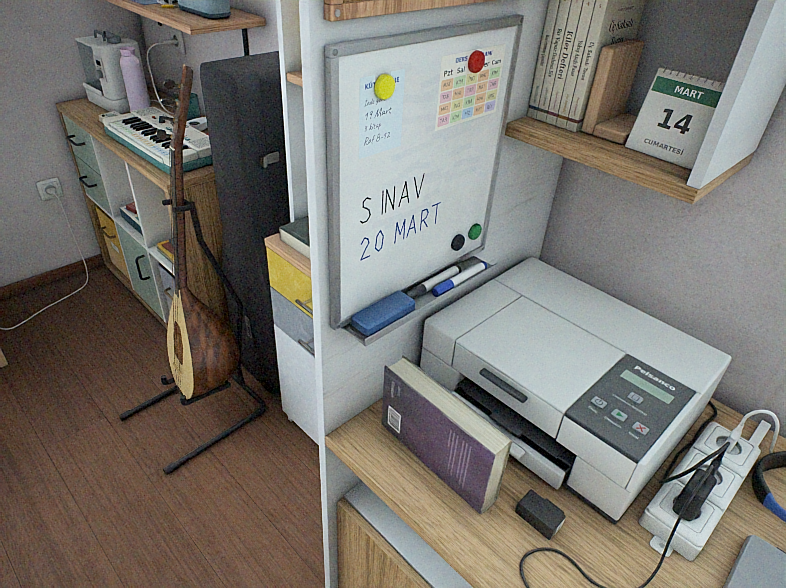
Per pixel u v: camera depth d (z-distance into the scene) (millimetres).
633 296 1154
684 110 799
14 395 1979
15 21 2010
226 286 1791
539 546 830
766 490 888
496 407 964
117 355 2166
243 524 1633
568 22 845
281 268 1507
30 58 2092
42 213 2368
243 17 1673
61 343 2204
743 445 946
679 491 866
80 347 2191
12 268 2384
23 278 2435
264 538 1602
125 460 1788
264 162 1540
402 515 874
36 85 2144
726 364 953
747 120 764
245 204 1601
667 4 885
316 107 641
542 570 801
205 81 1493
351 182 724
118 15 2231
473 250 1023
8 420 1890
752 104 745
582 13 825
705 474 770
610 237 1140
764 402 1042
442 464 890
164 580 1494
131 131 1879
